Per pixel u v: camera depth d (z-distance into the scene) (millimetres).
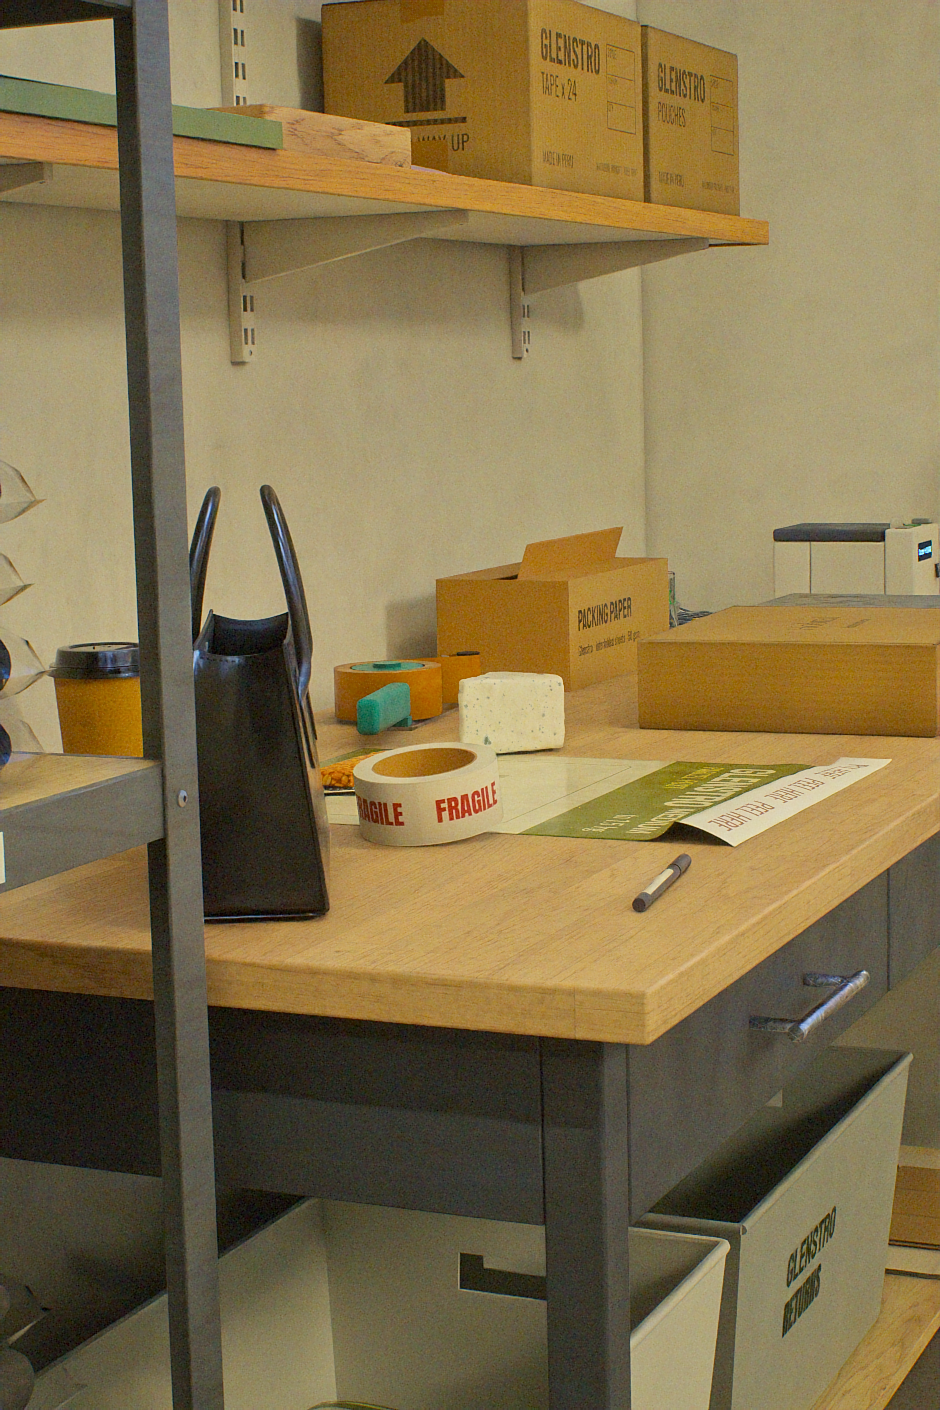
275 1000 1496
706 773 2132
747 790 1969
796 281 3399
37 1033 1625
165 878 1447
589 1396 1495
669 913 1593
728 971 1527
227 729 1586
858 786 2050
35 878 1289
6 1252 2146
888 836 1868
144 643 1432
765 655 2349
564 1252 1489
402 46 2501
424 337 2853
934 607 2879
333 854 1818
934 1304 2813
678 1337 2078
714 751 2255
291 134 2019
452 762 1911
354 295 2690
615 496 3423
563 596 2683
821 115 3355
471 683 2227
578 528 3303
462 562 2968
